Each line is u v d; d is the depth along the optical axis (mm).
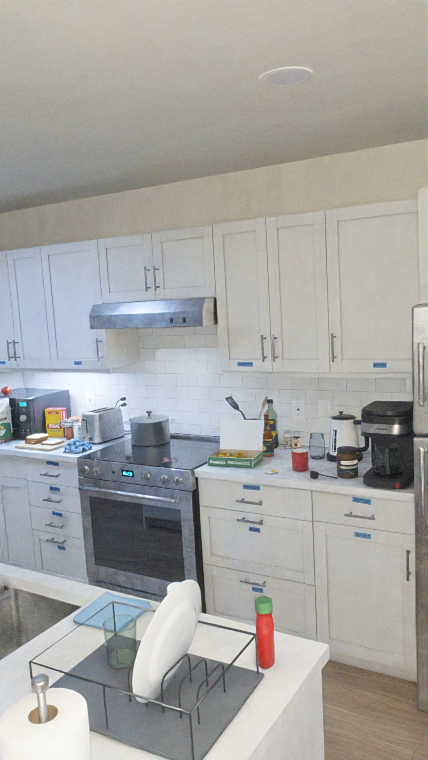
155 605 1758
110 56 1736
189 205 3647
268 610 1417
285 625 3013
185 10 1485
